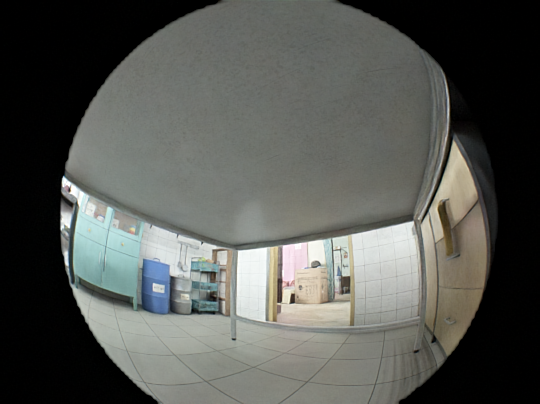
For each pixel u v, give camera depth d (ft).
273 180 1.693
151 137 1.021
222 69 0.648
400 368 1.203
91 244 2.625
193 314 5.732
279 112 0.965
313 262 15.021
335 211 2.341
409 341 2.016
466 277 0.826
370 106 0.833
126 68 0.339
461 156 0.781
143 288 4.326
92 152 0.873
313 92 0.810
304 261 16.523
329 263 14.658
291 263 17.230
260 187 1.813
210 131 1.083
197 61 0.561
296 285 13.823
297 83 0.761
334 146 1.227
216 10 0.239
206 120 0.985
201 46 0.473
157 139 1.058
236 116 0.983
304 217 2.554
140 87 0.572
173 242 6.689
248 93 0.824
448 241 1.294
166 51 0.414
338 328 2.451
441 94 0.437
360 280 4.579
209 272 7.973
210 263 7.064
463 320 0.558
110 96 0.467
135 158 1.201
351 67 0.608
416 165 1.270
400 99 0.707
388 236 4.488
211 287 7.027
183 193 1.896
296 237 3.521
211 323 4.897
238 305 6.768
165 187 1.745
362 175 1.544
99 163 1.080
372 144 1.149
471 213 0.787
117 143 0.946
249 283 6.820
